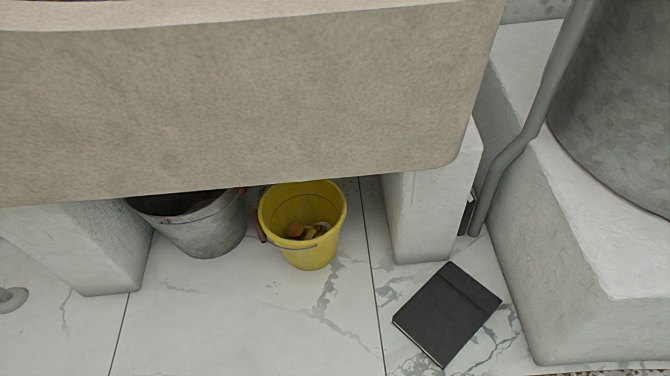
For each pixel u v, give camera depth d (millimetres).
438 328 967
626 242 699
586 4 632
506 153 887
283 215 1093
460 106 617
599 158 741
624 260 680
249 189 1262
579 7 640
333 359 958
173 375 954
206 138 623
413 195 851
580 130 758
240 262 1116
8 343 1021
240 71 535
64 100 550
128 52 502
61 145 611
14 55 499
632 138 674
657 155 657
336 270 1089
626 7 622
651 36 598
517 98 917
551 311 826
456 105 613
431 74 564
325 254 1030
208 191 1204
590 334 769
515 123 903
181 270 1110
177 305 1052
